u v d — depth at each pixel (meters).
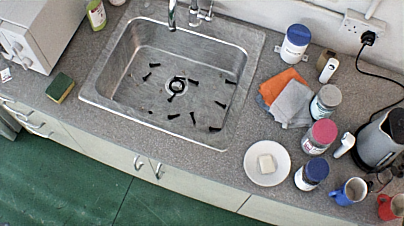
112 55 1.361
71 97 1.262
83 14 1.399
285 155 1.136
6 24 1.092
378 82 1.275
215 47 1.406
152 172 1.601
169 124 1.210
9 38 1.129
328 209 1.058
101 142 1.474
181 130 1.199
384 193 1.069
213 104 1.431
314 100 1.175
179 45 1.481
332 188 1.091
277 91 1.229
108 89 1.405
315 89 1.267
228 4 1.371
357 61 1.320
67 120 1.220
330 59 1.163
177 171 1.400
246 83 1.279
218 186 1.377
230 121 1.212
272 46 1.355
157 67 1.513
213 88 1.464
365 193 0.989
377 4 1.049
